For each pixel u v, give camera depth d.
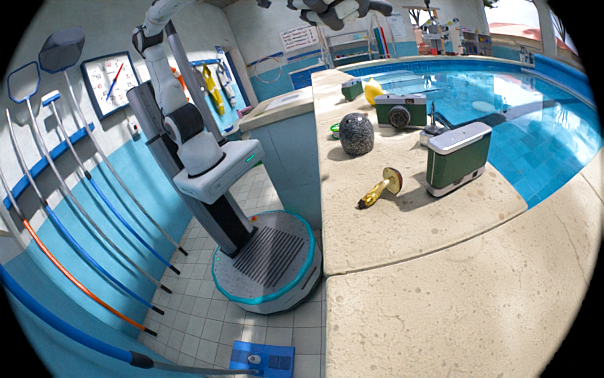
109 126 1.067
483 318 0.076
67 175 0.662
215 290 1.132
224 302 1.039
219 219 0.924
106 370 0.114
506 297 0.074
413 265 0.150
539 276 0.057
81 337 0.108
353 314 0.136
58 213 0.551
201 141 0.594
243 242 1.060
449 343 0.079
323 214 0.249
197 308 1.029
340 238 0.209
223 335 0.842
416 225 0.183
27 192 0.298
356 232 0.208
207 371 0.378
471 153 0.165
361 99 0.617
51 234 0.459
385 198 0.232
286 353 0.680
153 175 1.548
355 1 0.130
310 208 1.215
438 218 0.177
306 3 0.131
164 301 1.114
